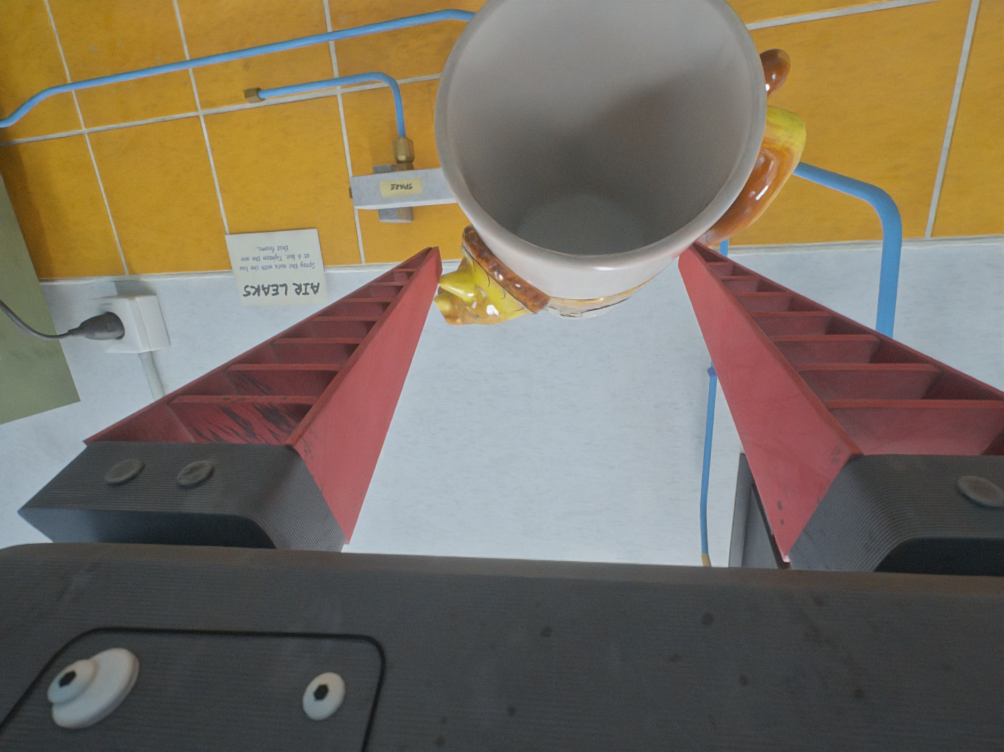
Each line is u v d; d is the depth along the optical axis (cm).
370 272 59.1
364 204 48.1
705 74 12.1
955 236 42.4
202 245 63.4
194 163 59.9
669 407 54.6
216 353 69.5
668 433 55.6
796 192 44.4
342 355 9.4
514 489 63.5
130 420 7.3
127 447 6.7
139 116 59.8
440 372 60.9
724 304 10.3
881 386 7.6
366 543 73.6
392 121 52.0
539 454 60.9
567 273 11.0
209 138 58.3
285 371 8.4
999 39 37.8
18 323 56.0
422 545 70.7
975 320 44.5
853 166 42.7
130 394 76.8
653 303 51.5
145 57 57.2
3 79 63.4
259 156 57.3
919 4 38.4
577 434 58.7
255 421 7.8
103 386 77.9
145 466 6.3
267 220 59.7
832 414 6.8
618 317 53.0
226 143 57.9
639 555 61.7
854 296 46.5
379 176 46.8
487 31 11.5
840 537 6.0
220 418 7.8
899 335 46.5
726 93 11.6
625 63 13.7
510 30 12.0
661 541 60.2
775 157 14.1
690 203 14.2
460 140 12.3
